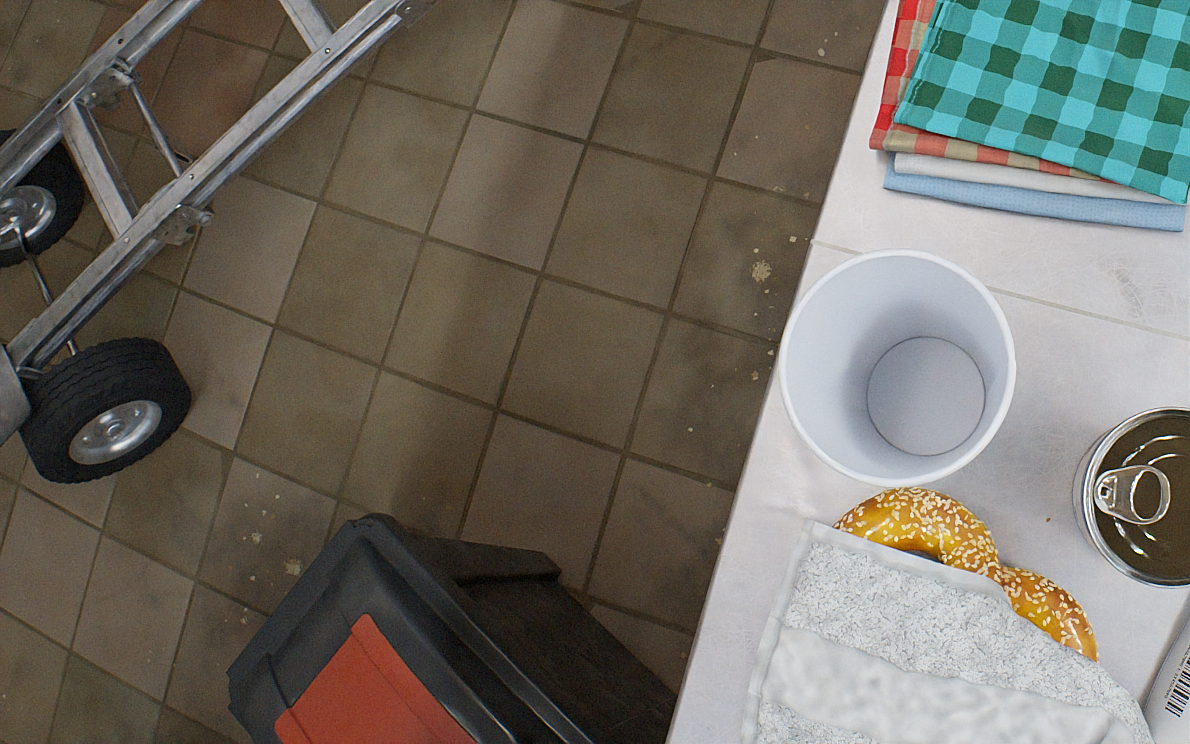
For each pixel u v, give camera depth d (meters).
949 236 0.607
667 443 1.504
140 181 1.626
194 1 1.461
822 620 0.525
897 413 0.573
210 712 1.382
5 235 1.454
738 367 1.535
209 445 1.503
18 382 1.249
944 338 0.583
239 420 1.512
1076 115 0.608
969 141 0.604
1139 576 0.465
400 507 1.477
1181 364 0.585
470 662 0.990
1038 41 0.621
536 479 1.490
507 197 1.611
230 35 1.699
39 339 1.272
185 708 1.382
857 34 1.677
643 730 1.152
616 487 1.489
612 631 1.429
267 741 0.941
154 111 1.663
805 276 0.602
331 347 1.548
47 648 1.400
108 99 1.431
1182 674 0.521
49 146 1.398
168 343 1.547
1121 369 0.585
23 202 1.491
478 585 1.196
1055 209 0.600
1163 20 0.620
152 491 1.479
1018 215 0.610
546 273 1.578
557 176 1.620
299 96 1.380
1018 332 0.592
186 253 1.589
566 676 1.166
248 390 1.526
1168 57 0.613
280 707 0.956
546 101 1.655
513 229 1.597
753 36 1.679
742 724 0.534
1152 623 0.547
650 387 1.527
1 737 1.354
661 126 1.640
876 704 0.508
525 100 1.656
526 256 1.585
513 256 1.585
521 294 1.567
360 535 1.047
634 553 1.460
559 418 1.515
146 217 1.325
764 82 1.657
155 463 1.492
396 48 1.685
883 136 0.605
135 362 1.363
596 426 1.512
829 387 0.499
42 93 1.677
